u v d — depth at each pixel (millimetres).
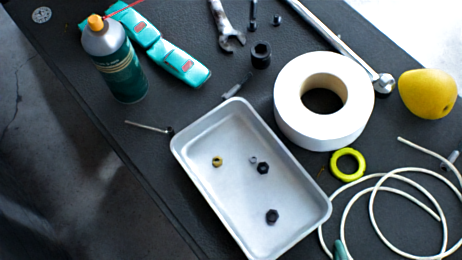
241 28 865
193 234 714
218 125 782
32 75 1970
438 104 705
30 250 1297
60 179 1771
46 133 1854
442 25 1952
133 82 761
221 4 890
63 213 1716
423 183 726
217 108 761
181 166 761
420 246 688
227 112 780
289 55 835
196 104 805
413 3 2006
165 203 737
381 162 744
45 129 1862
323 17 864
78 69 849
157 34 849
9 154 1826
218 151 764
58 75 851
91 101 820
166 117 799
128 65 722
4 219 1283
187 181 750
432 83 706
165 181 752
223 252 701
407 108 779
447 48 1906
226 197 732
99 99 821
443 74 713
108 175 1766
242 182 740
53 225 1699
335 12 867
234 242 706
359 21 856
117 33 671
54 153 1817
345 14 864
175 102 809
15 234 1278
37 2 919
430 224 700
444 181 723
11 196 1507
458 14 1970
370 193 724
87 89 831
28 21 901
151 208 1704
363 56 825
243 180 742
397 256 684
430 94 704
